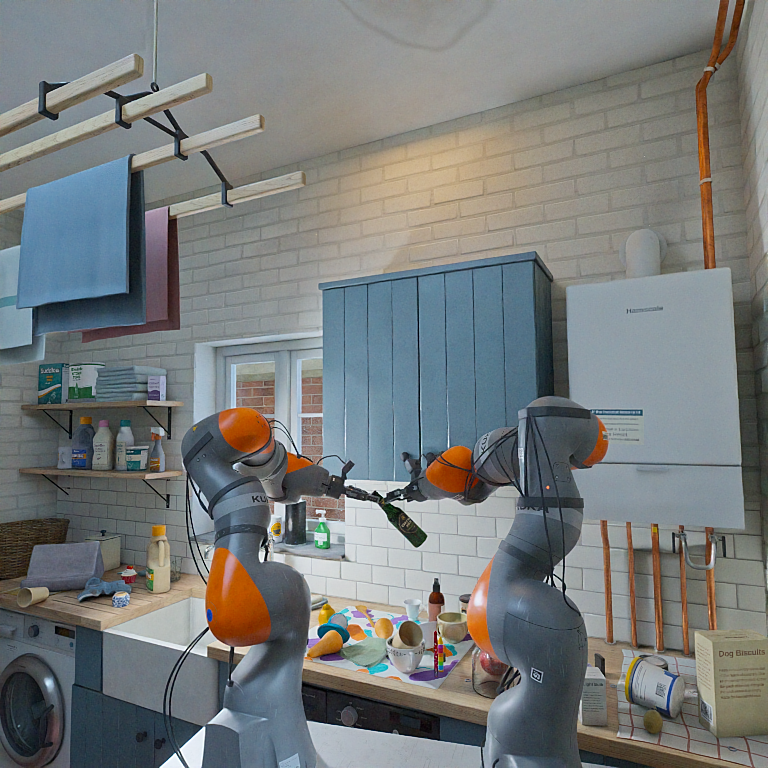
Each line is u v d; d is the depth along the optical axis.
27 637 2.360
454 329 1.813
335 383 2.012
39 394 3.074
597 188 1.939
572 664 0.975
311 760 1.188
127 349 3.014
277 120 2.204
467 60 1.851
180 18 1.646
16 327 1.591
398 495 1.620
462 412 1.784
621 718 1.345
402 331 1.899
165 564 2.424
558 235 1.991
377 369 1.935
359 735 1.319
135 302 1.219
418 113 2.165
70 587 2.431
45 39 1.729
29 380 3.101
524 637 0.993
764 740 1.248
